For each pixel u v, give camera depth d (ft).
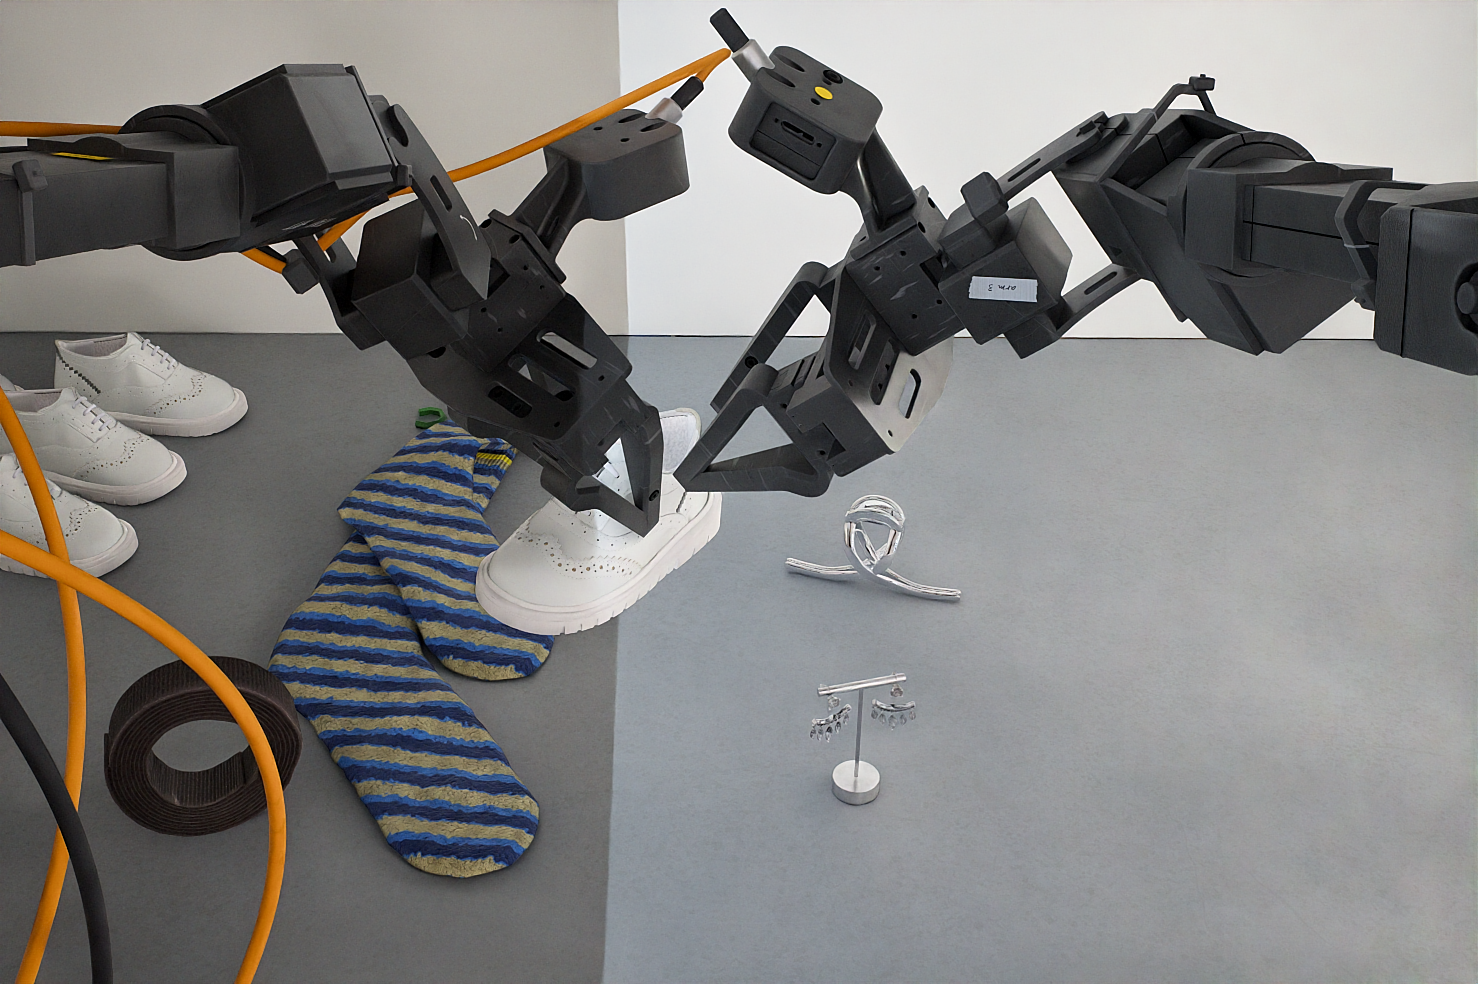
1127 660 2.935
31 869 2.464
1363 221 1.205
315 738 2.732
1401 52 3.698
